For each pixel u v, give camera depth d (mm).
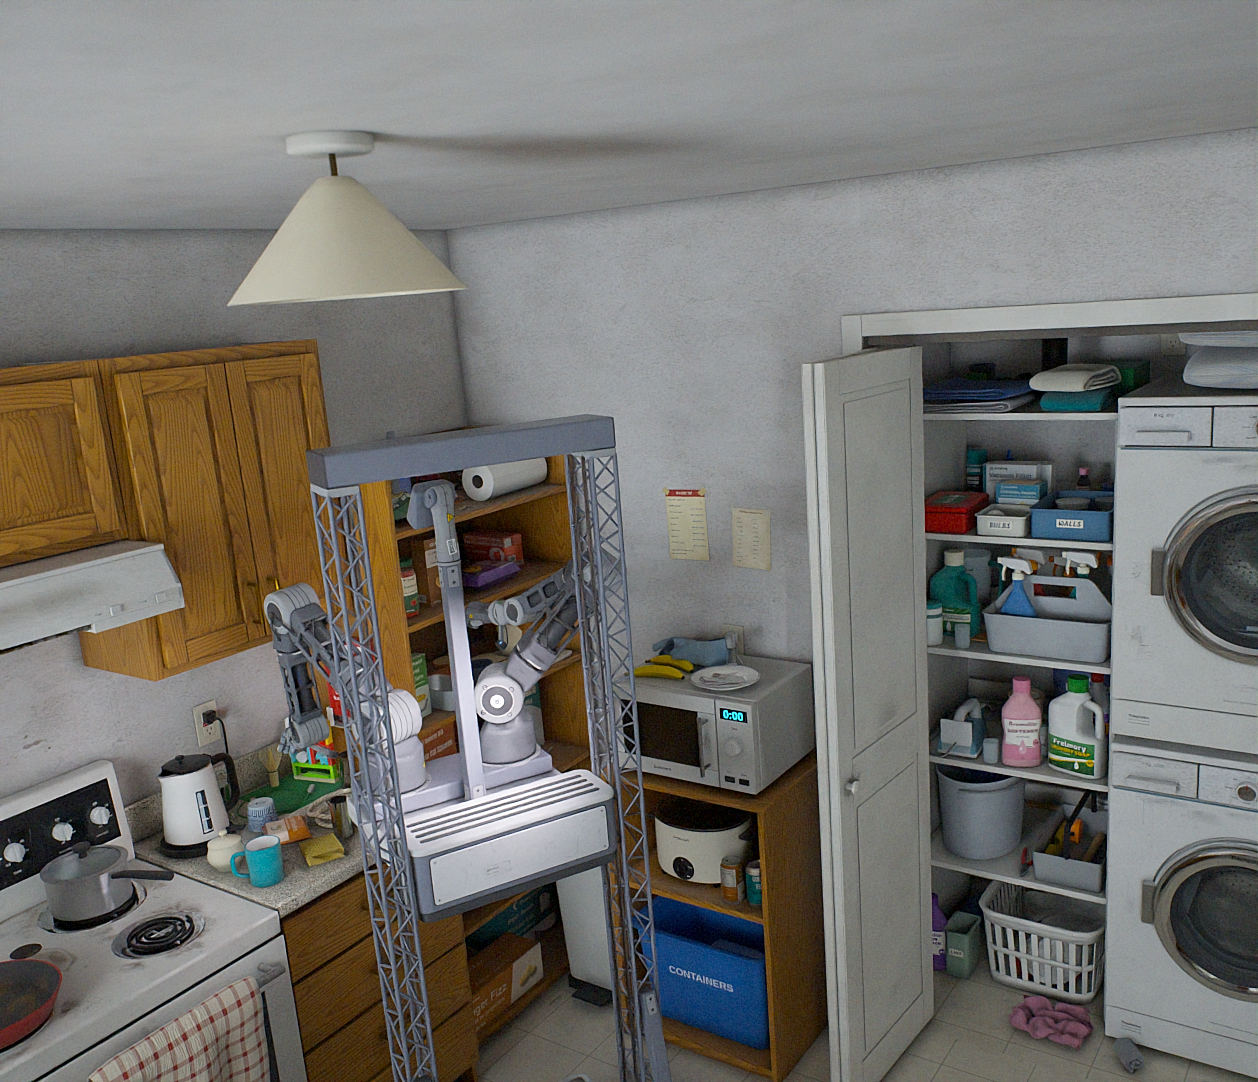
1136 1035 3268
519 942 3728
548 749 3875
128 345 2869
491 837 2262
